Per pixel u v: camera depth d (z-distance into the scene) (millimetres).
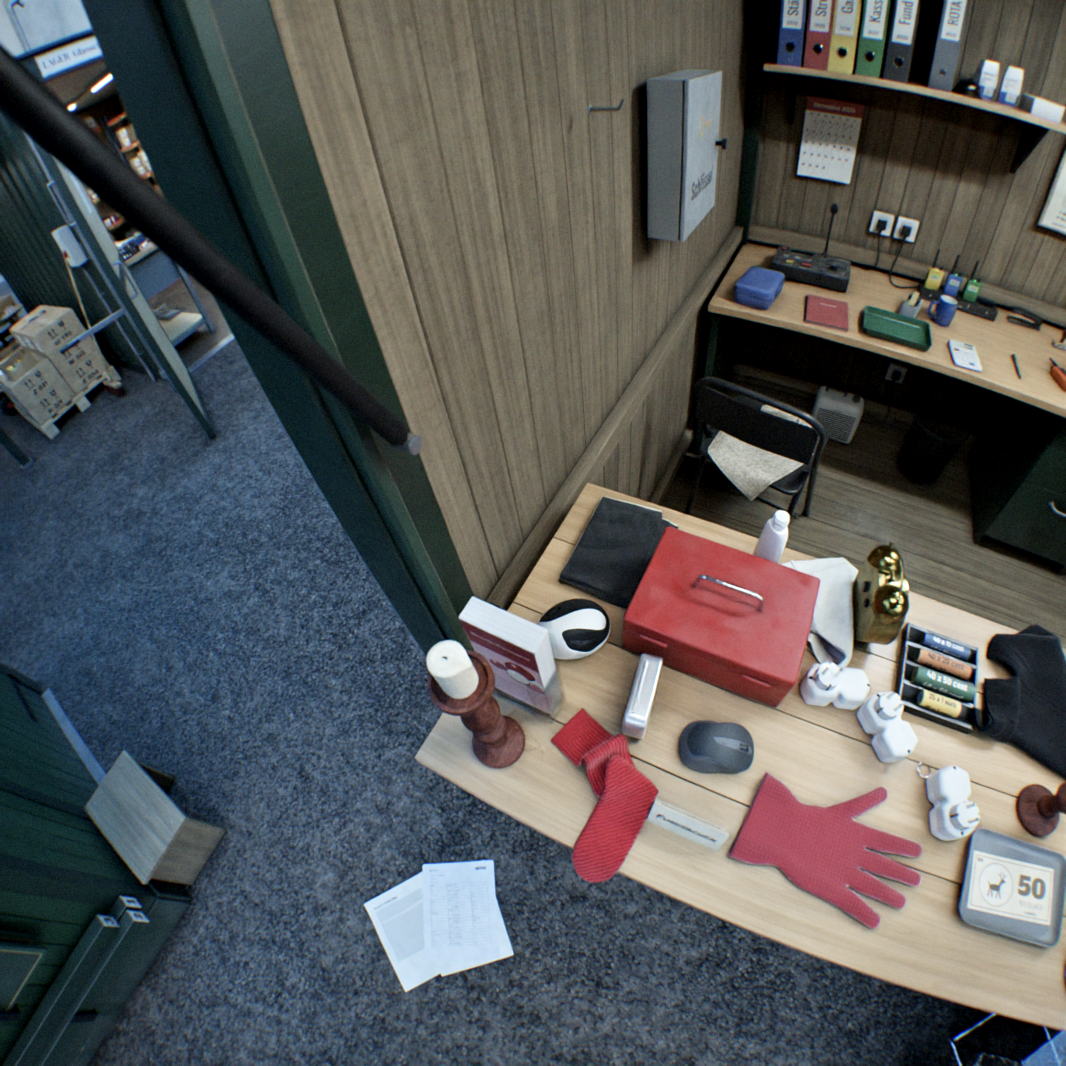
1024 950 413
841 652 705
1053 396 1237
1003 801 536
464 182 522
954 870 500
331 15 301
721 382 1316
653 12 736
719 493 2102
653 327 1326
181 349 3744
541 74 554
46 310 3294
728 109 1361
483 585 909
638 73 775
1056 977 379
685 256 1399
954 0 838
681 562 746
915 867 516
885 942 469
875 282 1717
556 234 736
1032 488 1465
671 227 963
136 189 181
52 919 849
